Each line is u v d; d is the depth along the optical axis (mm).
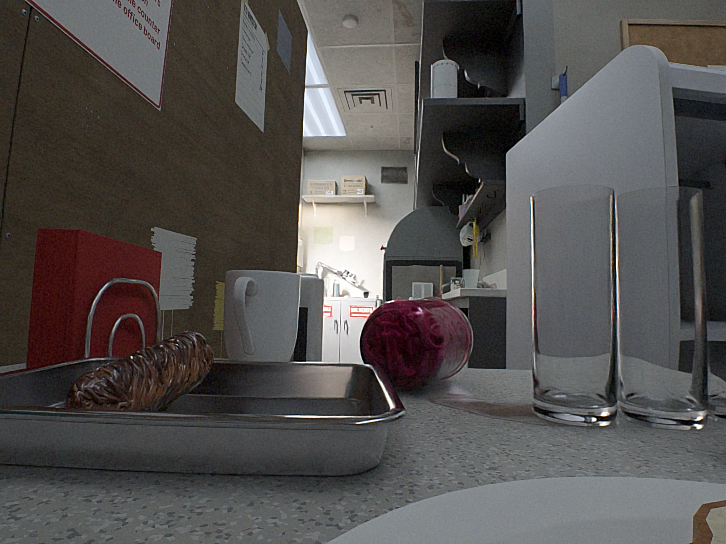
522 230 881
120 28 609
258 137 1208
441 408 305
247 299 432
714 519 86
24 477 160
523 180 883
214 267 951
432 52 2035
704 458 202
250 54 1125
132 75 643
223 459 174
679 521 114
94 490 153
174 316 787
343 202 5525
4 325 440
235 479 171
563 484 134
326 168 5596
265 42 1238
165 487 160
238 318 402
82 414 163
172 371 235
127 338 393
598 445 224
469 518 114
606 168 604
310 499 156
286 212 1504
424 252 2999
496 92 1909
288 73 1484
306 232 5548
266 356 436
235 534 129
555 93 1583
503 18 1765
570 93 1578
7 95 434
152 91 697
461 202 2698
